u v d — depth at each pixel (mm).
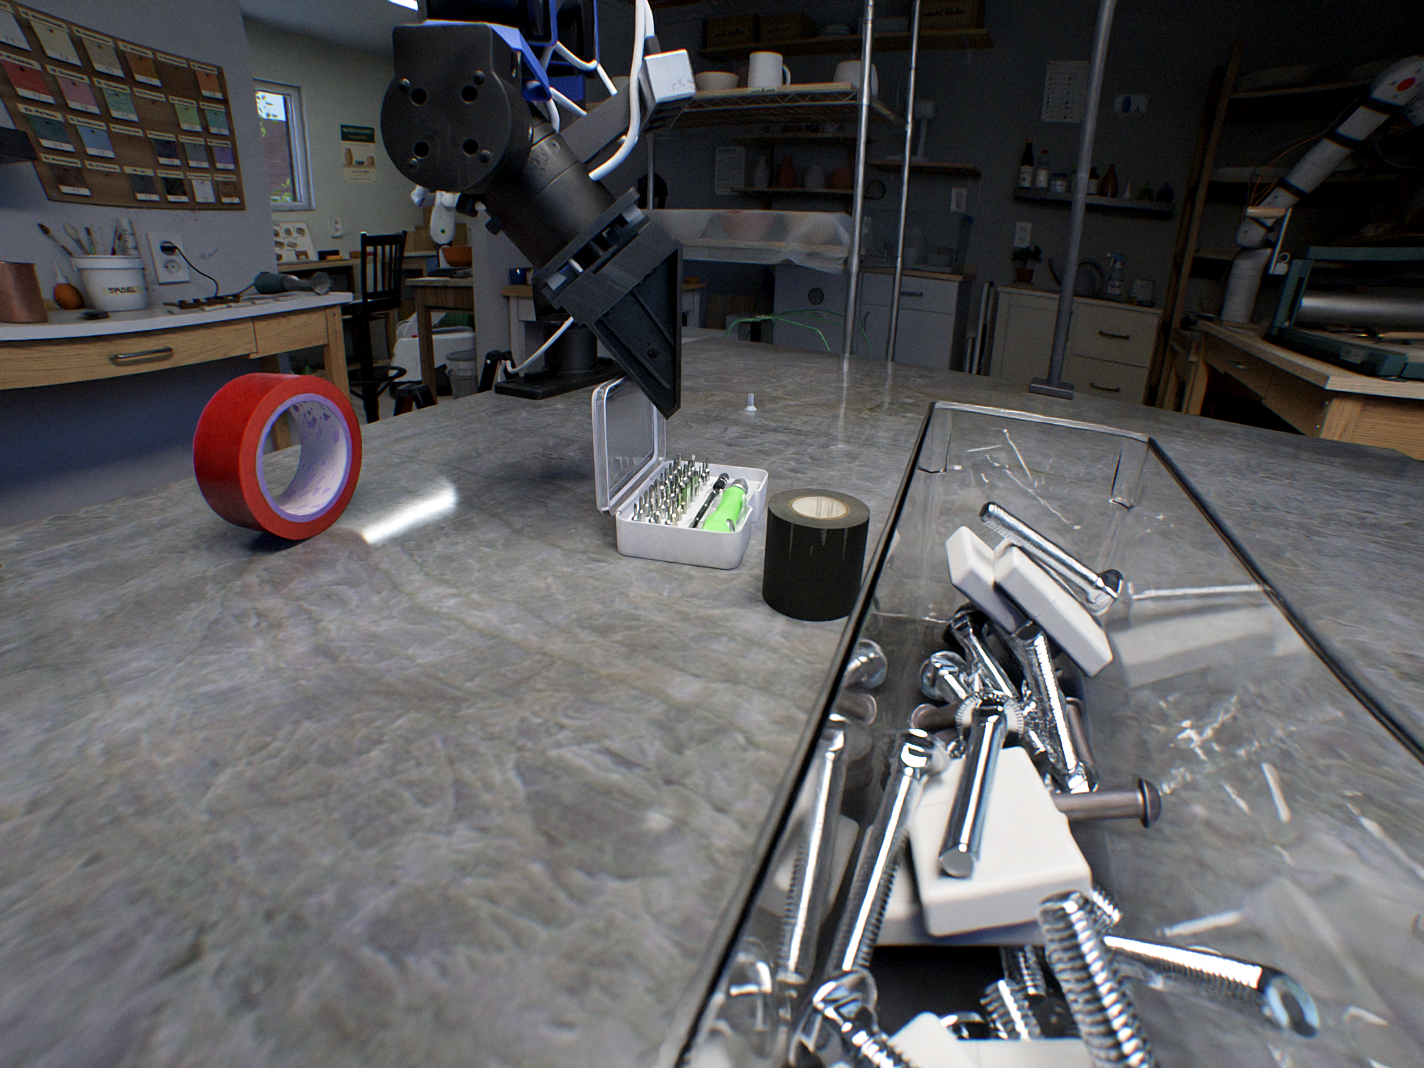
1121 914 156
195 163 1604
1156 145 2834
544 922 169
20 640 268
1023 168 3073
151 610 297
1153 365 3133
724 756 236
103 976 145
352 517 414
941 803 165
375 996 145
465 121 261
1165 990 118
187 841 180
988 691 188
